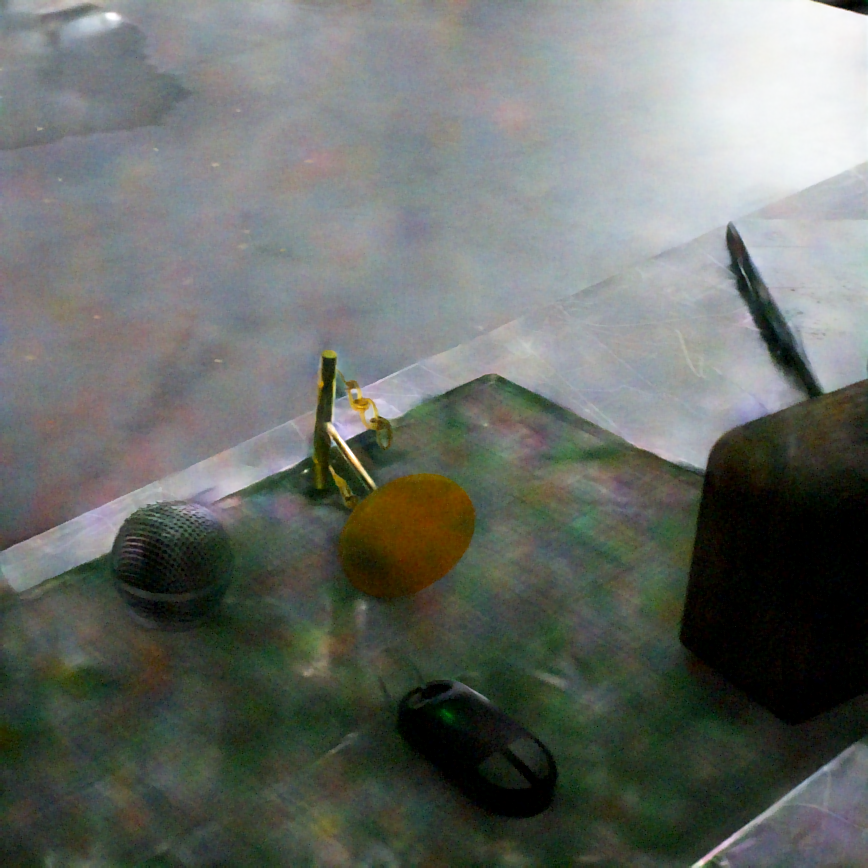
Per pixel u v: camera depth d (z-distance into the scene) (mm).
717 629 765
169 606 783
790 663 734
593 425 945
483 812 709
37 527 2377
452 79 3691
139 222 3120
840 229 1113
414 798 715
